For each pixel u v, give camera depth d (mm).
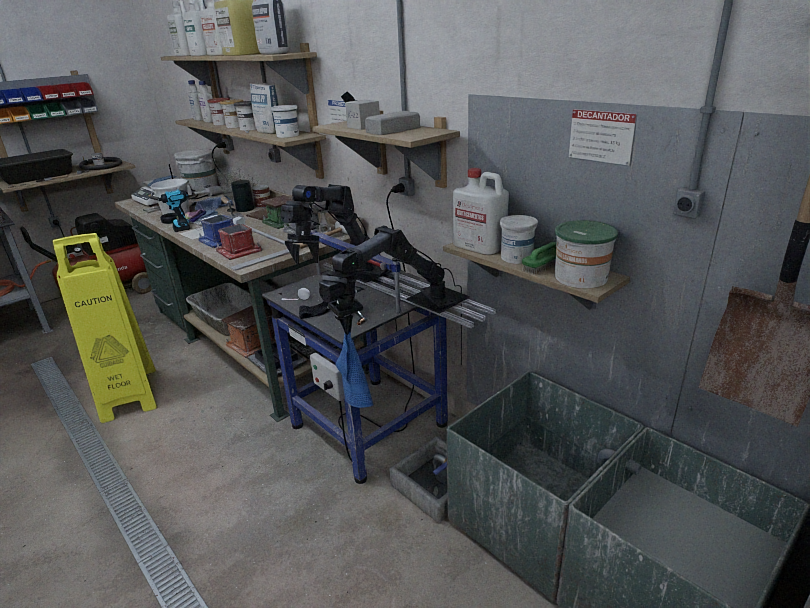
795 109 1281
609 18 1525
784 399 1403
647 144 1564
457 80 2001
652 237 1649
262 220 3021
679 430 1810
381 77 2295
